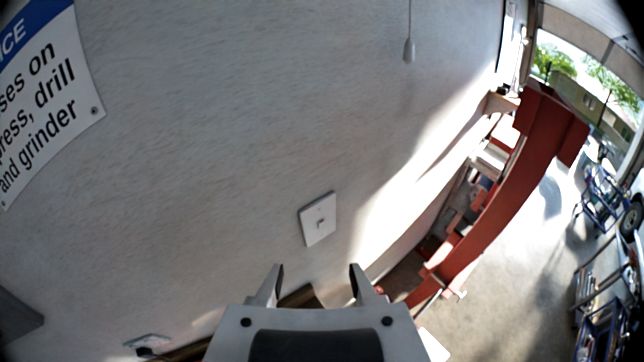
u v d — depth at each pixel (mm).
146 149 148
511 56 860
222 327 81
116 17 69
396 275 1422
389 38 232
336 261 565
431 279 721
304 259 440
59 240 103
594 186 911
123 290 194
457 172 1037
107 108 105
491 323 919
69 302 124
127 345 237
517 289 1022
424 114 404
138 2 74
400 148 417
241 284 356
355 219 474
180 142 167
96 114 99
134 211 166
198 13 111
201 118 168
